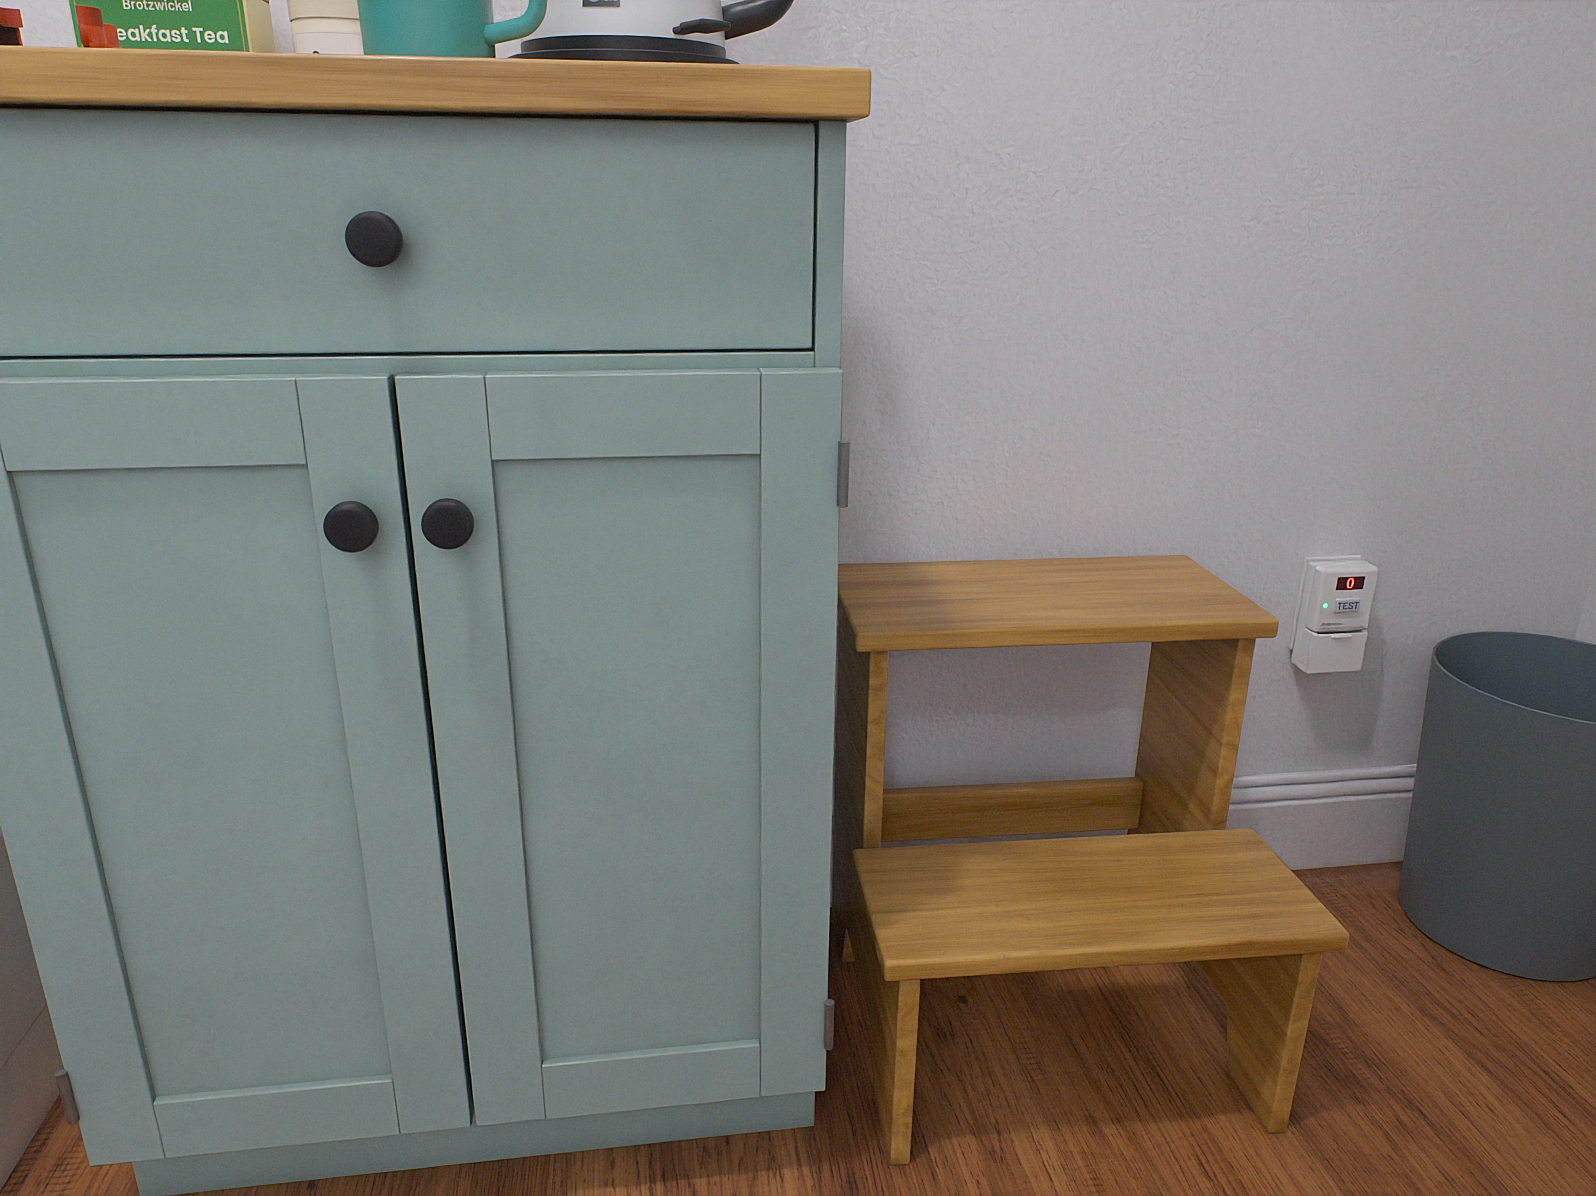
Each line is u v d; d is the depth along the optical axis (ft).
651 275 2.369
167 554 2.380
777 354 2.463
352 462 2.349
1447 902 4.163
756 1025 3.019
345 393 2.300
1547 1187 3.205
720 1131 3.343
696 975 2.937
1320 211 3.823
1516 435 4.222
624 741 2.680
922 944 3.043
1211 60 3.605
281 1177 3.169
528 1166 3.241
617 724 2.663
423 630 2.494
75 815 2.520
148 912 2.651
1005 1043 3.729
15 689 2.406
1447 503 4.277
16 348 2.241
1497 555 4.388
